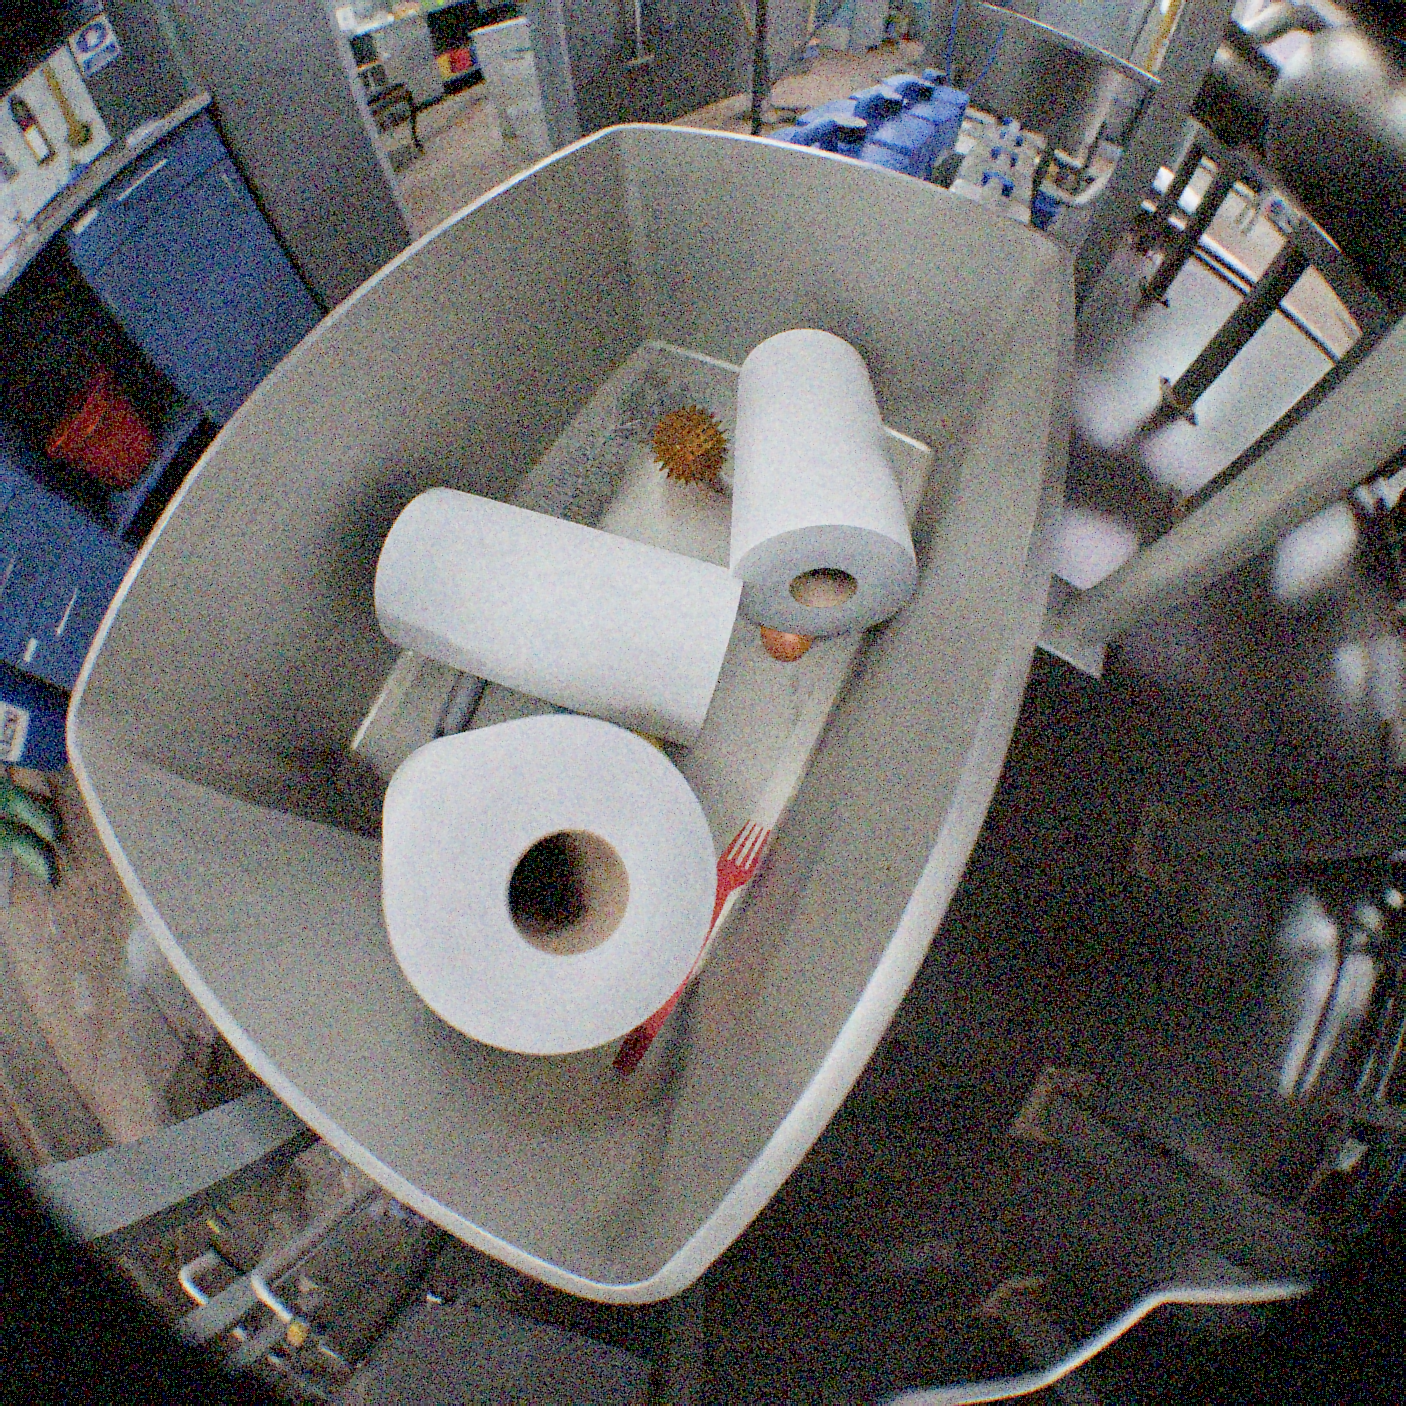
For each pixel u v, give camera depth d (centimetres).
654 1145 15.6
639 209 39.3
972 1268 37.2
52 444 53.1
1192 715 78.1
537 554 29.5
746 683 40.7
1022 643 14.8
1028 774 75.6
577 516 42.9
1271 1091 39.4
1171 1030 54.4
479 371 35.2
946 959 65.2
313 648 31.0
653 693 29.3
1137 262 148.9
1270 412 118.5
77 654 65.7
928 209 28.7
